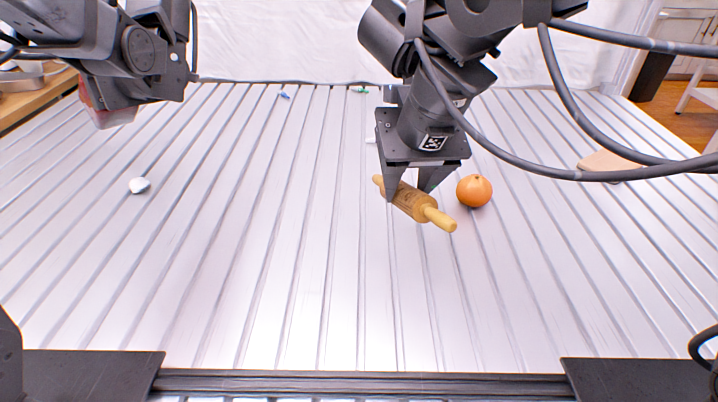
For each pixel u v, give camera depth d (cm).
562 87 24.6
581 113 23.9
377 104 98.7
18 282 51.1
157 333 45.2
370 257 55.7
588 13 98.9
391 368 42.4
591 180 23.0
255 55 105.5
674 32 350.5
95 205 63.9
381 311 48.3
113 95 52.2
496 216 65.6
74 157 75.6
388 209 66.5
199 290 50.4
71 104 95.6
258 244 57.4
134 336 44.9
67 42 34.0
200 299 49.2
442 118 37.4
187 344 44.2
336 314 47.8
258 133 85.0
